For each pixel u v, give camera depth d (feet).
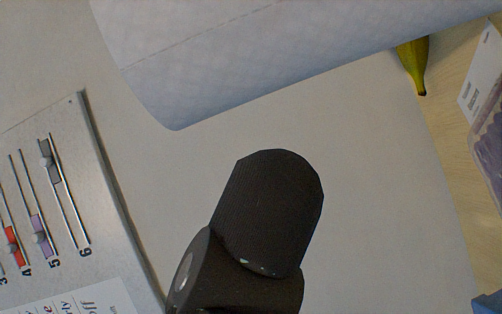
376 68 1.774
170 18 0.516
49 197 1.884
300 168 0.301
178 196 1.880
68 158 1.865
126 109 1.887
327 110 1.803
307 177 0.300
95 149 1.853
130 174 1.898
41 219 1.877
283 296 0.279
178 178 1.877
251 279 0.274
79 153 1.858
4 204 1.898
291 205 0.287
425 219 1.780
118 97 1.889
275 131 1.827
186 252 0.326
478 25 0.926
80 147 1.856
